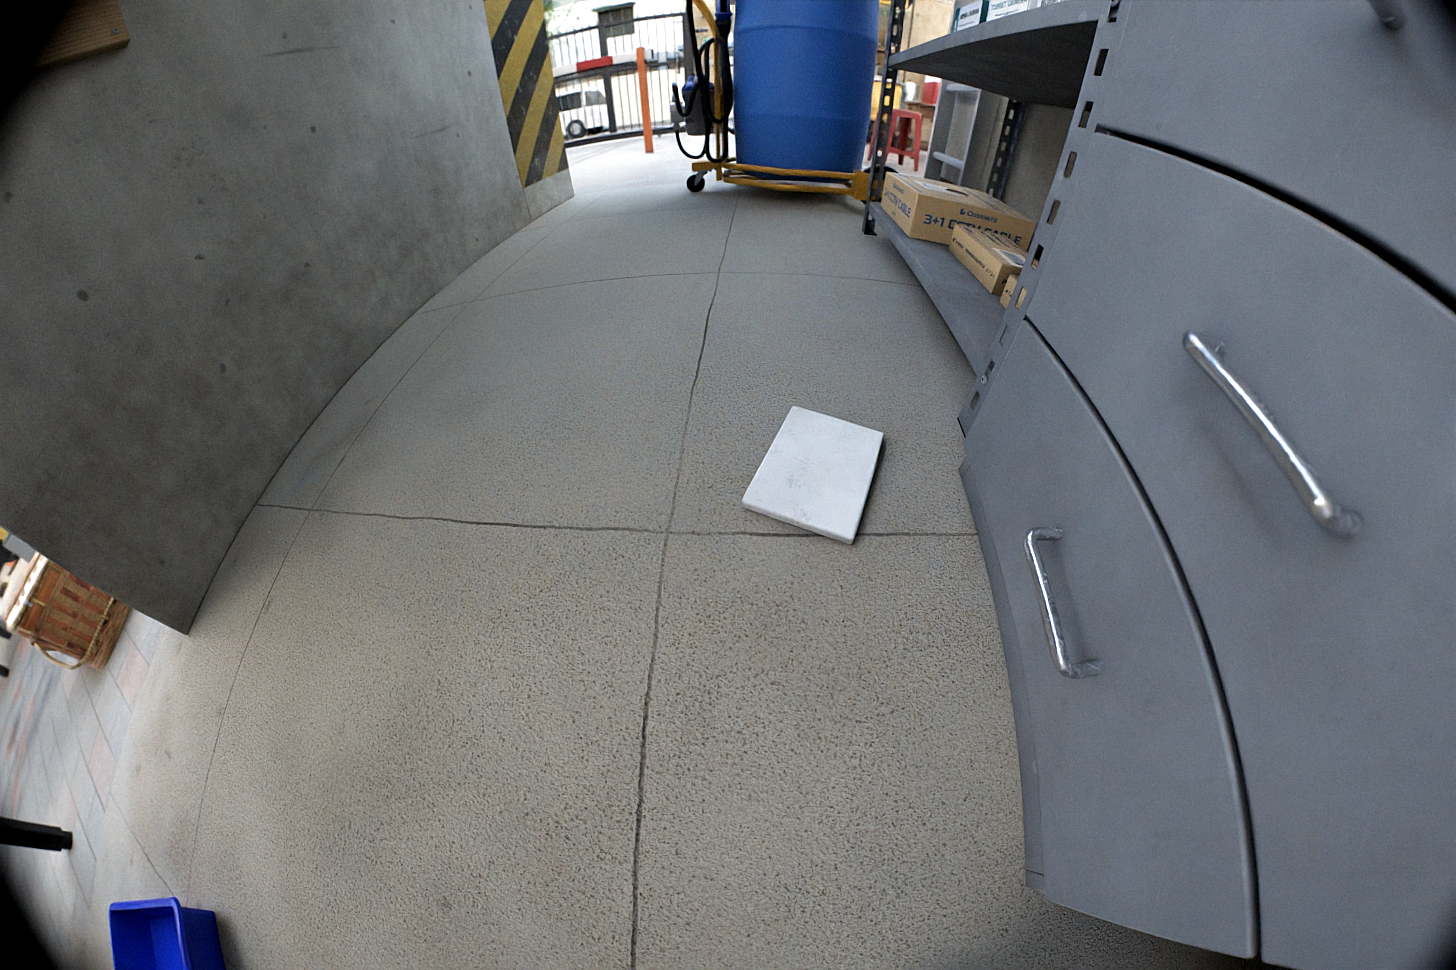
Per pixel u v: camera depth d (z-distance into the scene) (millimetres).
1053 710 211
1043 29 173
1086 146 188
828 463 434
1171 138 92
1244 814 59
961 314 502
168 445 213
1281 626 70
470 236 919
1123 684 155
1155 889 80
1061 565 233
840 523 388
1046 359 251
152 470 187
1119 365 175
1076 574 215
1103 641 180
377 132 457
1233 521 101
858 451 446
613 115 3723
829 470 428
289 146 276
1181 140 87
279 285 376
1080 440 218
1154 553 150
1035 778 226
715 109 1033
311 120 291
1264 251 68
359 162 451
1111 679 166
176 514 231
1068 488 231
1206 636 112
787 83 867
